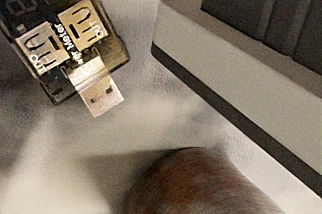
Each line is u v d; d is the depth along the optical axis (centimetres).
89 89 14.3
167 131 17.4
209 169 16.6
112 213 18.2
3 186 15.6
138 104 16.3
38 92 14.6
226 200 14.9
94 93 14.4
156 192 16.5
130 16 14.7
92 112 14.7
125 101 16.1
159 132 17.3
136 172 17.7
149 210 16.2
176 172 16.7
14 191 15.8
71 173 16.5
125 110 16.2
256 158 20.2
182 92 16.9
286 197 22.2
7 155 15.1
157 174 17.1
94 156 16.5
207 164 17.0
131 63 15.5
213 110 17.9
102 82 14.3
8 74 13.9
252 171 20.4
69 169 16.4
